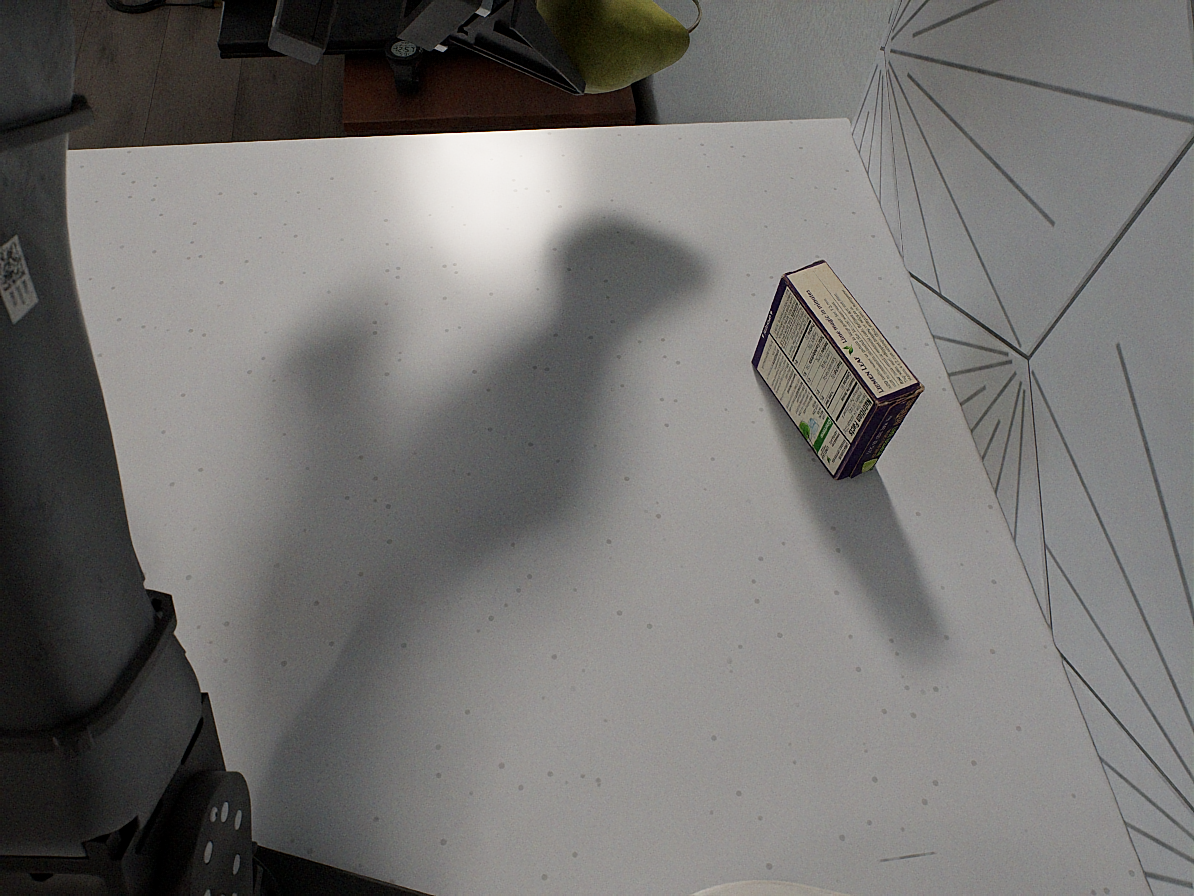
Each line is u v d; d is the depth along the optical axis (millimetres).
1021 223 430
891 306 536
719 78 940
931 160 509
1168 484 348
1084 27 374
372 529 441
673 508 457
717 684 411
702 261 546
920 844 380
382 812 374
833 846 378
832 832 381
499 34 451
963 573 447
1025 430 440
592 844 373
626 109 1248
